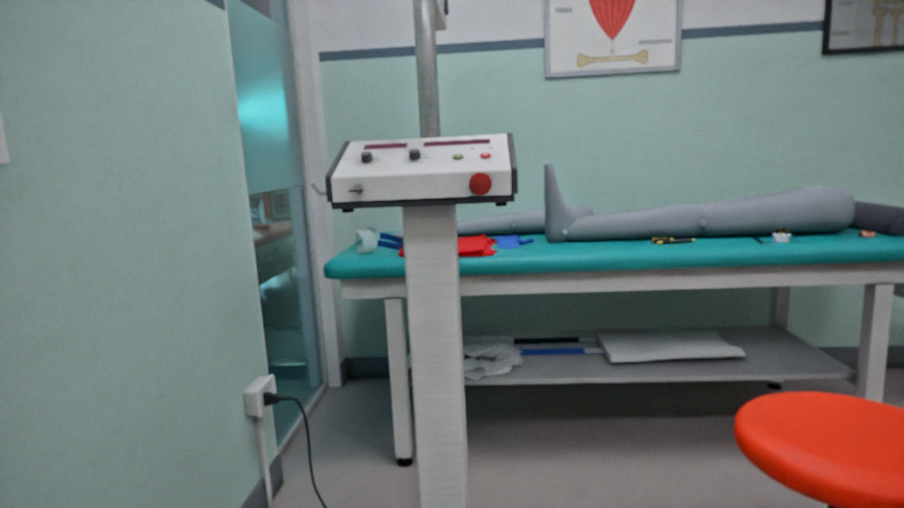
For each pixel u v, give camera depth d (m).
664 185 2.309
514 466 1.778
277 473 1.698
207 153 1.363
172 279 1.195
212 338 1.356
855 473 0.832
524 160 2.327
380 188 0.972
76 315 0.917
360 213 2.415
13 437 0.790
